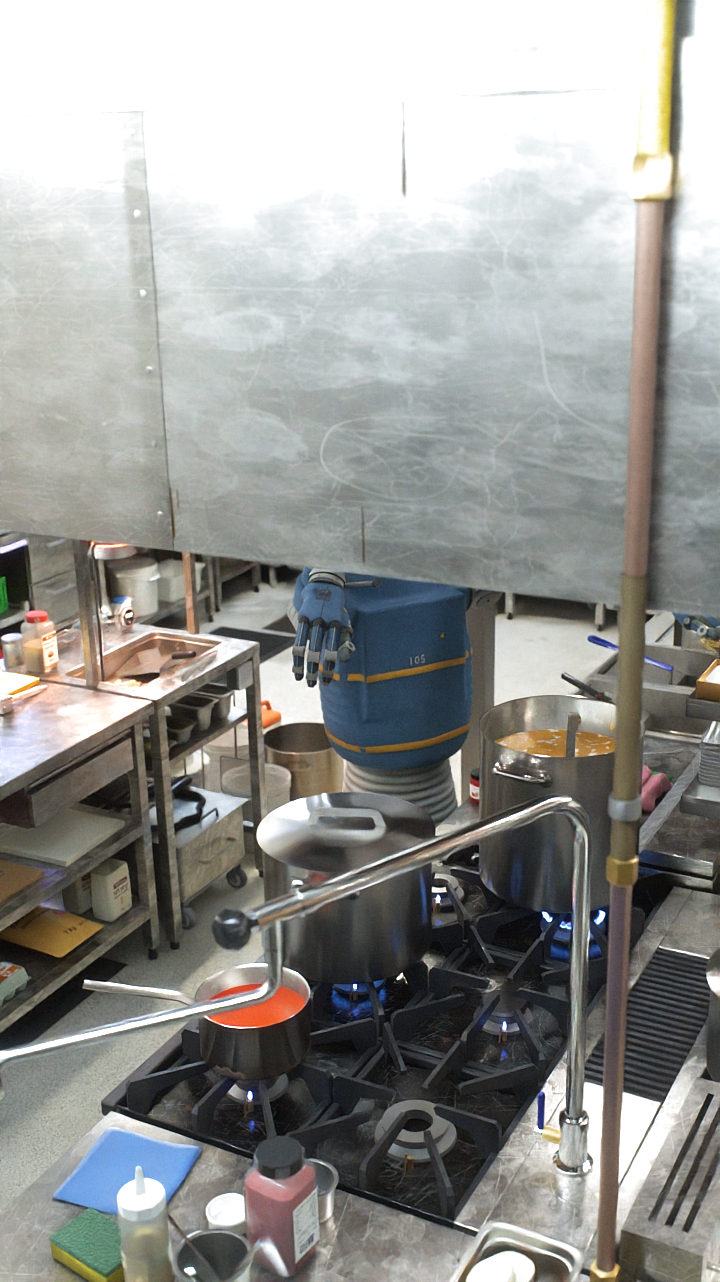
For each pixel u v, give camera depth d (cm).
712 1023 241.5
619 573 167.9
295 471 184.7
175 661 479.3
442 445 173.6
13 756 398.2
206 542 195.1
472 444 171.7
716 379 155.5
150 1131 242.2
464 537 176.1
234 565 842.8
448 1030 274.7
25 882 409.5
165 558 865.8
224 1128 248.4
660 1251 201.4
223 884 511.8
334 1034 262.7
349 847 272.9
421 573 180.6
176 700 485.8
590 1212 221.2
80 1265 209.7
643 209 149.8
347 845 273.6
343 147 167.5
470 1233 218.8
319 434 181.3
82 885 451.3
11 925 436.0
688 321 154.9
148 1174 231.4
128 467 197.4
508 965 295.8
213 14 172.2
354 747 424.7
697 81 146.5
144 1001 441.4
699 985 281.0
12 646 467.2
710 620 360.0
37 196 190.3
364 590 416.2
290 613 412.5
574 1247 205.3
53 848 427.9
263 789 505.0
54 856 422.8
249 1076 247.4
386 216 167.7
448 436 172.8
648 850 321.1
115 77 178.6
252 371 183.0
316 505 184.8
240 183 175.4
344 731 425.3
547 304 161.8
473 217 162.7
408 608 416.3
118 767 425.4
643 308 153.0
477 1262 205.6
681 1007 274.3
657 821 340.0
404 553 180.9
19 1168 369.3
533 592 174.0
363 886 183.6
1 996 402.6
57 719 424.1
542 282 161.3
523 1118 243.1
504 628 781.8
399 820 283.9
